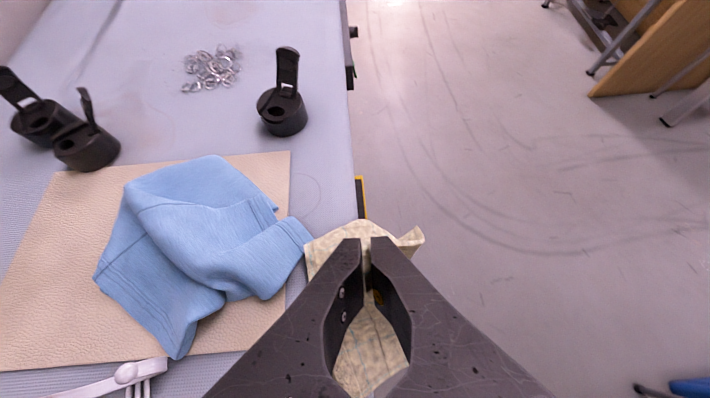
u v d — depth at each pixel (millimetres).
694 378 967
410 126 1524
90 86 459
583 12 1687
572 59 1714
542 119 1511
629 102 1541
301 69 457
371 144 1480
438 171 1388
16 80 375
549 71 1674
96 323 288
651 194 1287
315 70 454
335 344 96
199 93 441
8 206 361
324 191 352
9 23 544
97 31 529
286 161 370
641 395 952
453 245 1216
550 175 1353
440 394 62
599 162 1375
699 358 992
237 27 516
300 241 312
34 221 344
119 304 295
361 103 1616
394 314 103
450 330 78
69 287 306
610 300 1091
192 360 273
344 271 106
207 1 560
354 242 125
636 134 1442
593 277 1132
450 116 1545
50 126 381
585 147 1418
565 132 1466
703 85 1279
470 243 1217
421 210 1297
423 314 84
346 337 251
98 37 520
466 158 1416
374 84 1682
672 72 1435
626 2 1852
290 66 361
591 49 1748
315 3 541
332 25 511
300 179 361
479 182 1351
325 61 463
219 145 392
